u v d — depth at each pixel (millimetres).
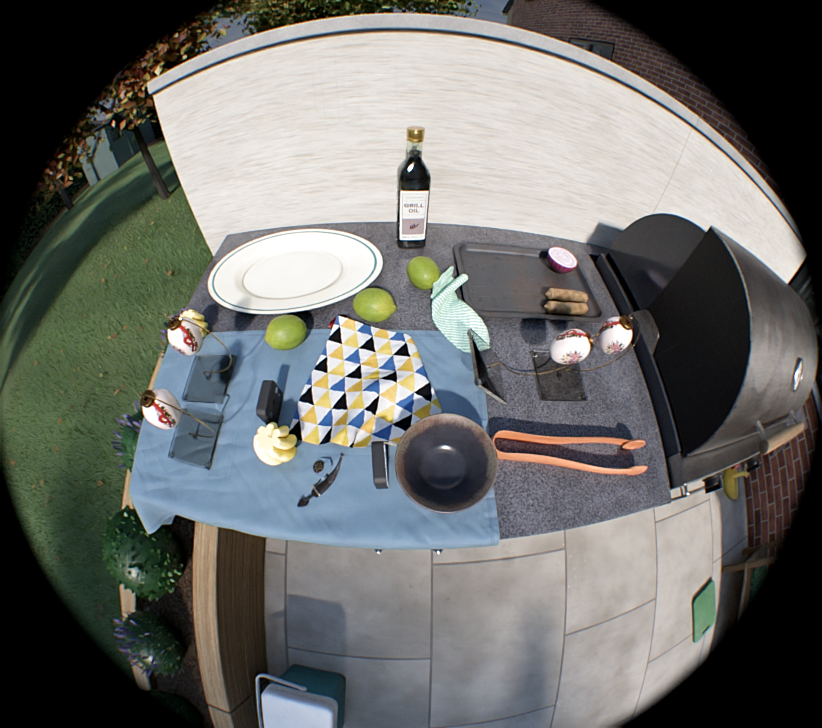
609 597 930
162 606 593
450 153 514
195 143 419
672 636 703
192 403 429
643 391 462
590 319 517
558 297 536
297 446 406
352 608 962
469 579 1035
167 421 279
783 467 730
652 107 301
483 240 643
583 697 630
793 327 225
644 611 847
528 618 927
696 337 344
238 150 465
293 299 515
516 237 659
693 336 352
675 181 442
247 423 418
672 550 996
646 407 446
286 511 359
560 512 365
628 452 406
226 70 289
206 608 603
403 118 446
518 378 470
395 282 564
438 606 976
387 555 1085
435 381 462
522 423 432
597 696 611
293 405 436
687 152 356
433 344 495
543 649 835
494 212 639
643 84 256
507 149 492
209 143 430
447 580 1034
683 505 1116
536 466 400
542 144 468
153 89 248
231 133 425
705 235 285
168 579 560
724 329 278
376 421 427
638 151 414
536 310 540
